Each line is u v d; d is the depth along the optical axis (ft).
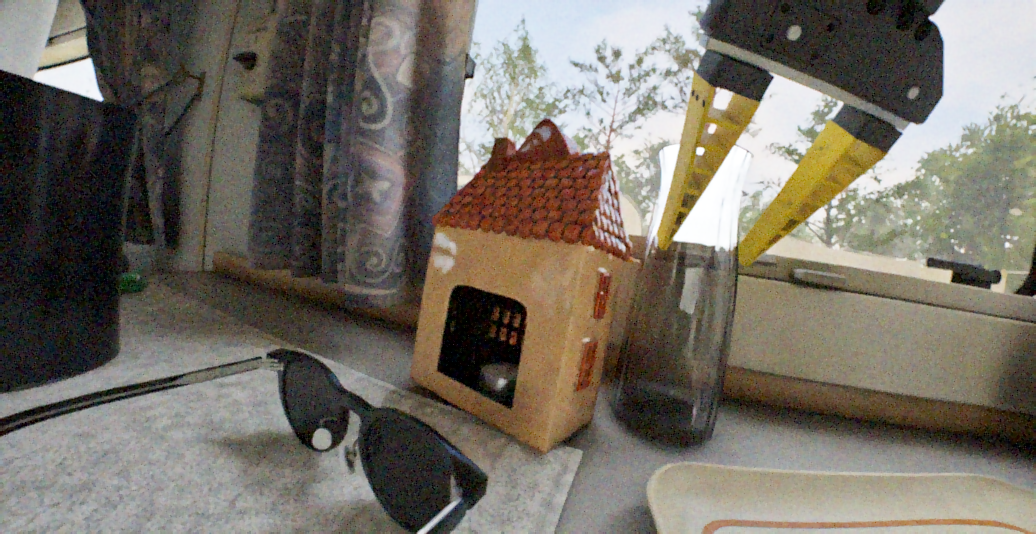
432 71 1.053
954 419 0.795
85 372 0.494
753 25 0.376
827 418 0.889
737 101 0.503
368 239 0.887
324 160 1.105
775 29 0.374
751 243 0.704
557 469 0.545
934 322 0.782
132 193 1.569
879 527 0.433
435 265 0.776
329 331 1.065
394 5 0.854
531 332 0.609
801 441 0.744
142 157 1.626
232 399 0.563
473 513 0.425
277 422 0.532
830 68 0.397
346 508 0.392
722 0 0.383
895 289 0.836
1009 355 0.718
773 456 0.671
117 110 0.497
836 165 0.518
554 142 0.740
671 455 0.649
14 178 0.381
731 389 0.977
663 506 0.455
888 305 0.818
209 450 0.423
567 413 0.620
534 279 0.618
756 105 0.458
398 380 0.811
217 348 0.748
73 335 0.471
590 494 0.512
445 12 1.056
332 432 0.451
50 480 0.294
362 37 0.939
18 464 0.304
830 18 0.354
